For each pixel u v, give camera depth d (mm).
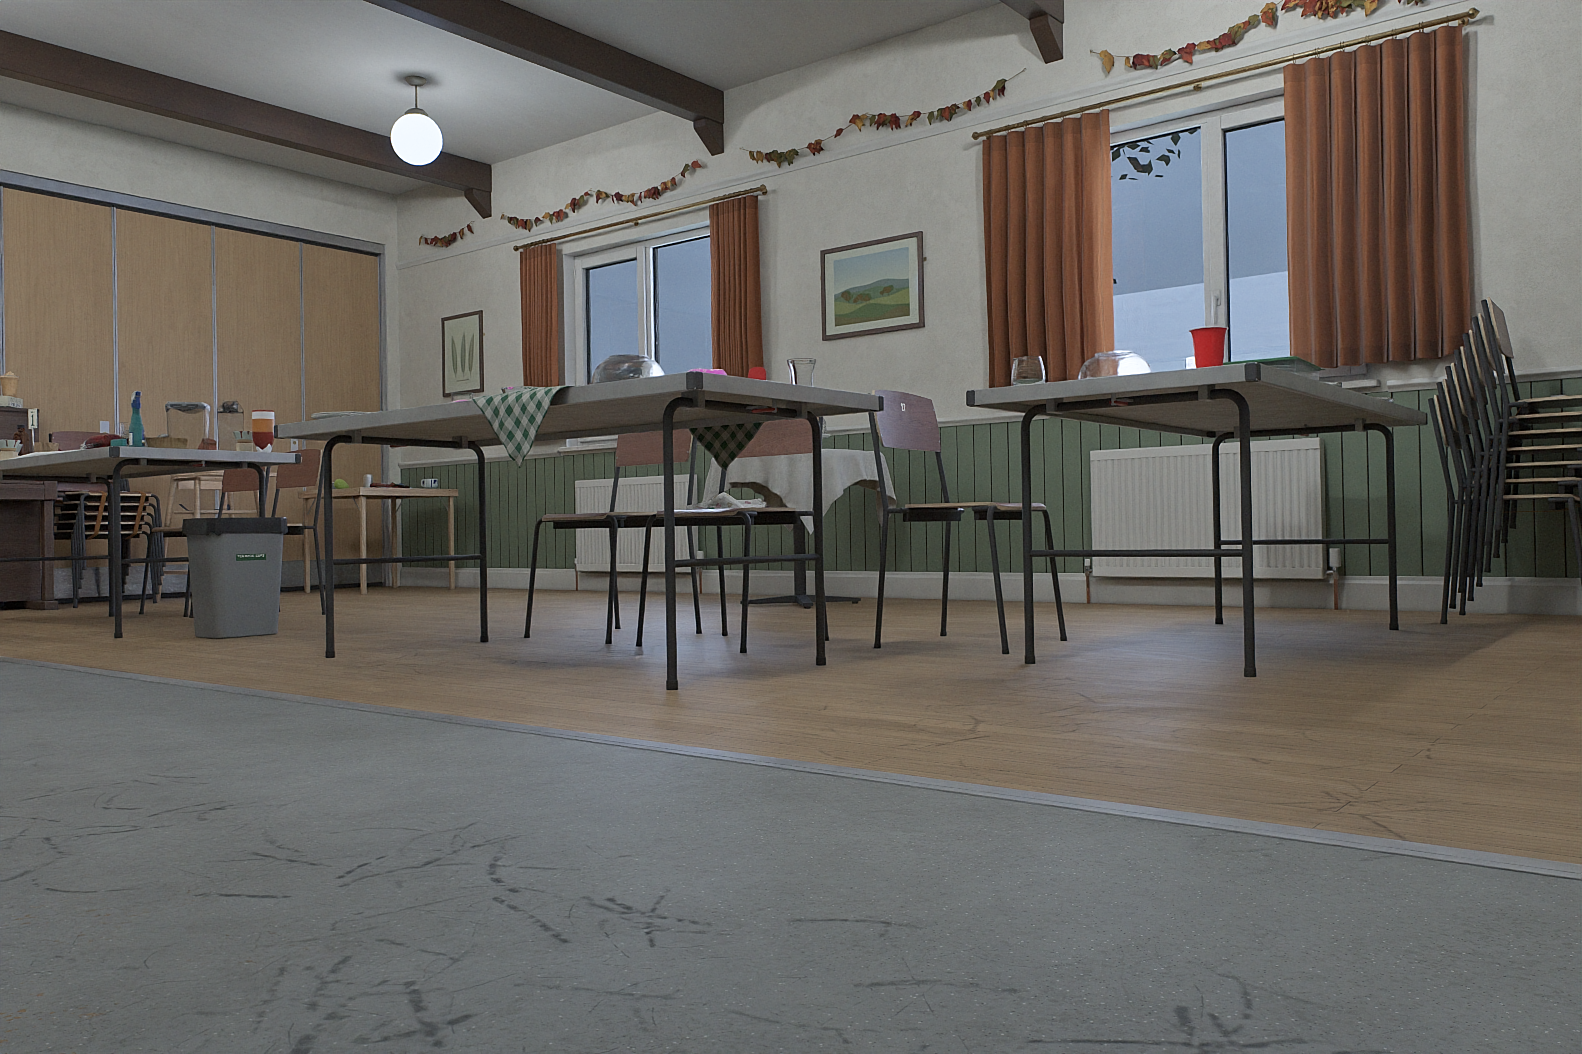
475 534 8741
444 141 8097
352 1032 930
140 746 2243
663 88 6850
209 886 1329
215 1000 1001
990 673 3106
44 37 6329
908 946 1097
